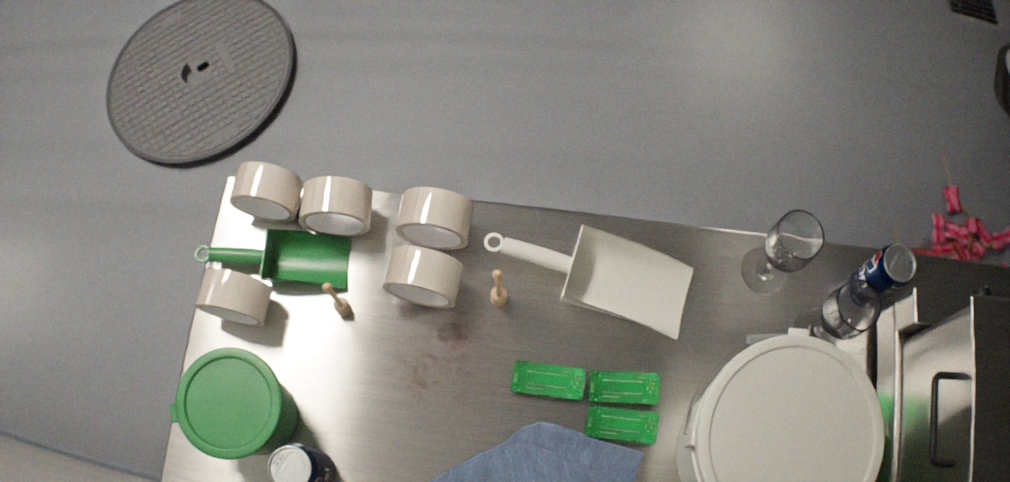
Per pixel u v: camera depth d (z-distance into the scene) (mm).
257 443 823
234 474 930
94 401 1858
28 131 2181
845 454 694
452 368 957
